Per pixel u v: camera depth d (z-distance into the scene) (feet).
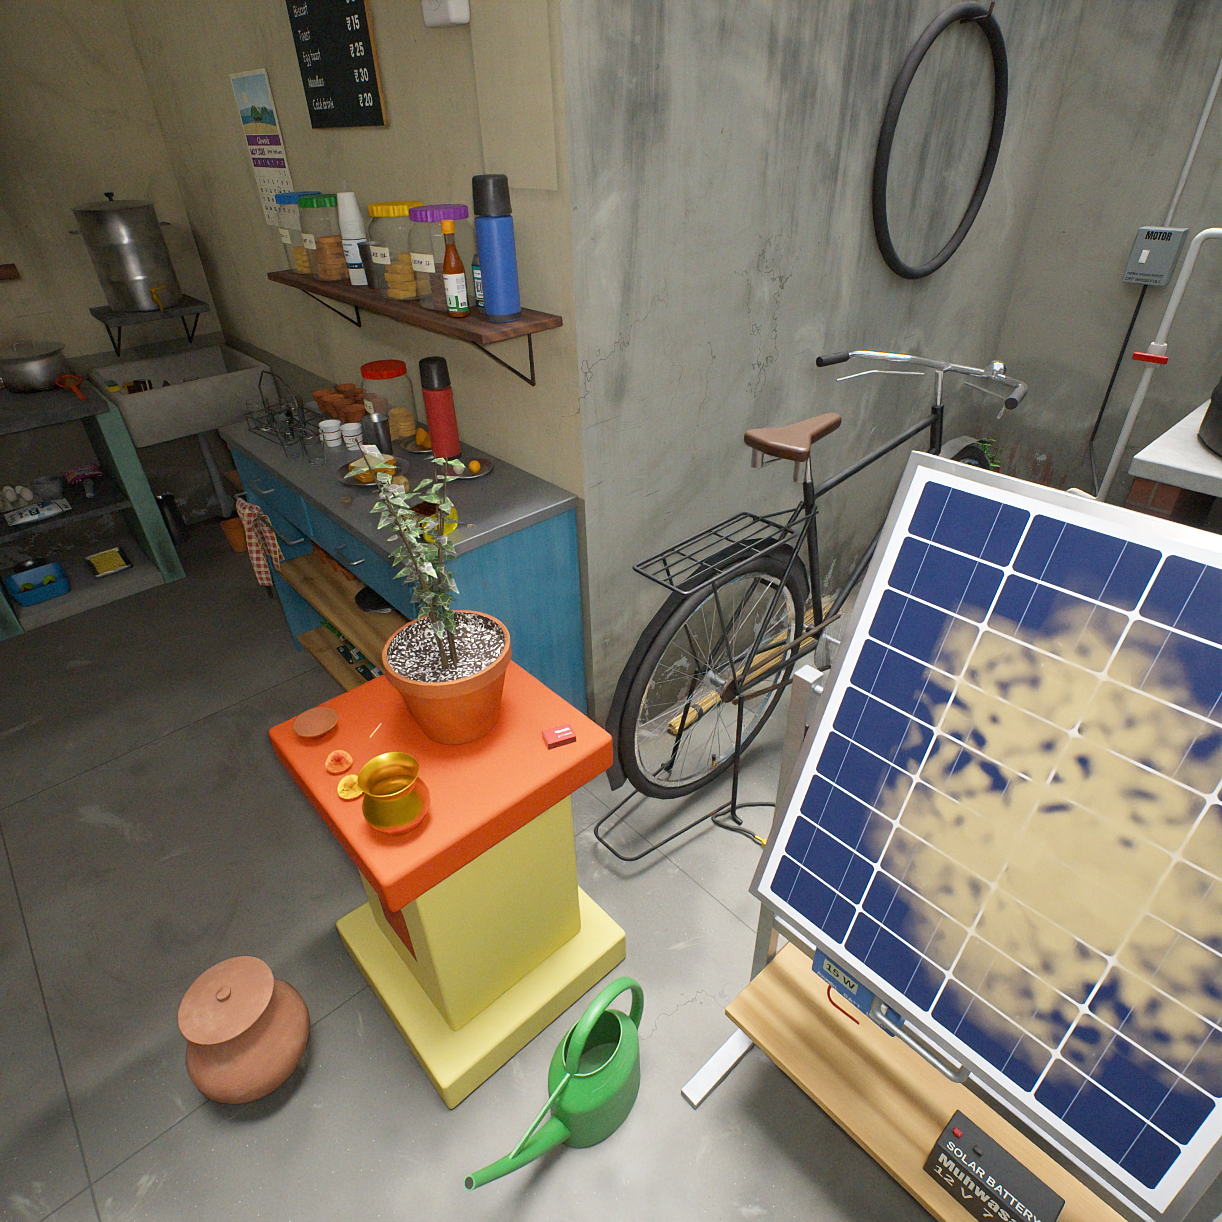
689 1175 4.463
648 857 6.380
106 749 7.736
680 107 4.981
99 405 9.040
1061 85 8.212
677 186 5.231
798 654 6.855
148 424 9.469
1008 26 7.102
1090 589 2.538
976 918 2.902
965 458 7.884
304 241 6.518
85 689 8.588
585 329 5.197
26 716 8.223
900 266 7.301
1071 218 8.698
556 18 4.225
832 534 8.867
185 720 8.075
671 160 5.106
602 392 5.537
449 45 4.986
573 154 4.594
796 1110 4.732
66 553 10.990
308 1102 4.869
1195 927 2.405
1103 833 2.568
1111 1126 2.626
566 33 4.258
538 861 4.710
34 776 7.445
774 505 7.752
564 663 6.663
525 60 4.527
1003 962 2.843
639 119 4.807
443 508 3.607
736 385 6.548
